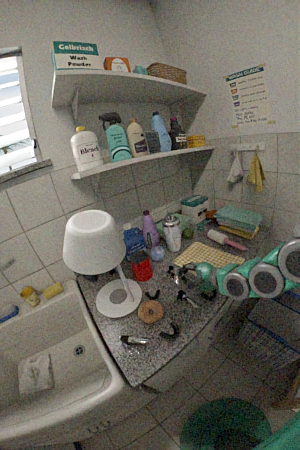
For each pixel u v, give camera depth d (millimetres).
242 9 232
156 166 846
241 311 998
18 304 531
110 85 443
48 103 457
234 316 982
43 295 577
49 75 414
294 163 465
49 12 265
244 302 994
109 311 457
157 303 448
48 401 239
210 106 689
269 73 363
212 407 413
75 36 393
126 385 251
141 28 538
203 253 653
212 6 301
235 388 488
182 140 730
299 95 316
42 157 542
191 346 435
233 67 468
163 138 639
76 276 678
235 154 705
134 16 481
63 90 378
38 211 541
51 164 515
